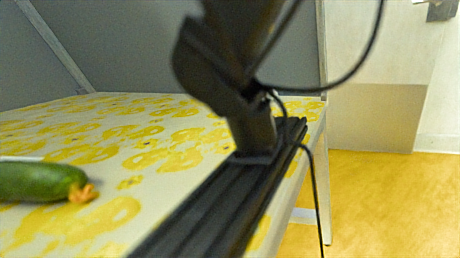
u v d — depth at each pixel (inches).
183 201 7.06
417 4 40.59
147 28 20.21
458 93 53.28
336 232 38.58
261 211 7.49
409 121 55.49
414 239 37.05
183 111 18.55
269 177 8.17
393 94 51.82
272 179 8.39
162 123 16.11
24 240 7.02
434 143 62.23
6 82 19.30
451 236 37.48
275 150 9.61
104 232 7.26
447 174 53.60
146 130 14.97
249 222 6.61
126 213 8.02
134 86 24.39
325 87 7.47
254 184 7.98
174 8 18.84
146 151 12.27
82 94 24.29
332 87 7.37
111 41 21.48
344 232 38.56
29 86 20.67
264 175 8.28
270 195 8.25
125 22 20.15
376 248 35.62
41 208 8.32
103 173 10.37
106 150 12.45
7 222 7.71
